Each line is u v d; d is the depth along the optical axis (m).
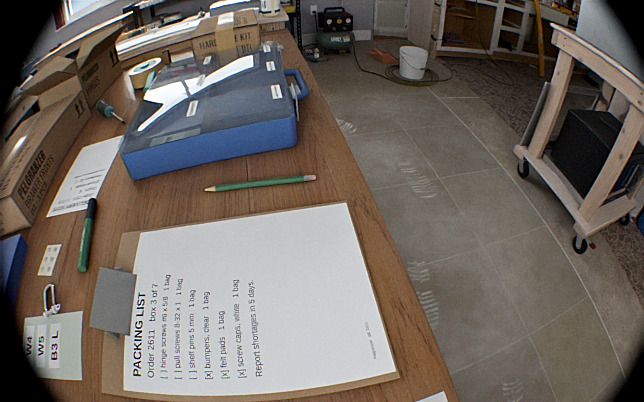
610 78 0.759
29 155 0.379
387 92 2.214
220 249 0.350
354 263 0.338
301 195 0.413
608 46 0.717
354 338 0.280
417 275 1.185
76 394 0.200
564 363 0.847
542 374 0.839
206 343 0.271
